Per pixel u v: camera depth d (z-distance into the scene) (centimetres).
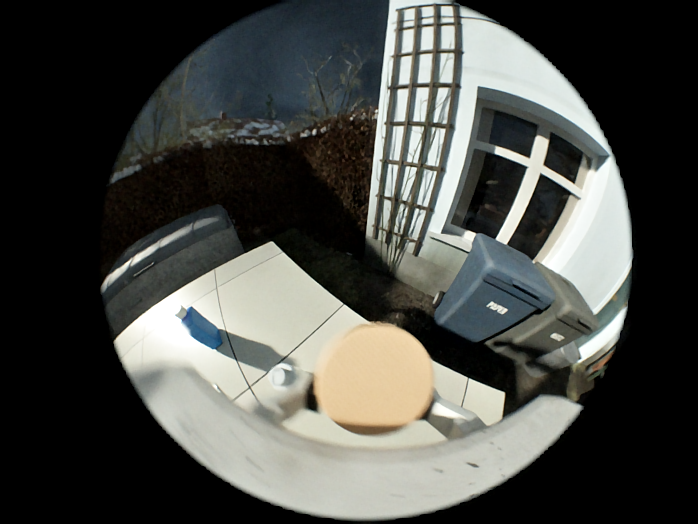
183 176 65.6
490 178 69.4
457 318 70.7
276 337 30.3
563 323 22.8
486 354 68.9
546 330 31.1
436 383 23.4
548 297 27.7
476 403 16.5
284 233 222.1
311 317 37.9
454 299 75.0
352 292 131.4
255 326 31.2
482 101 40.8
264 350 26.4
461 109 46.7
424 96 53.4
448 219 103.4
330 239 204.0
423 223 103.1
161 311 18.2
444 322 79.9
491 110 42.1
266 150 144.5
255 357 24.0
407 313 115.0
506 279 40.5
